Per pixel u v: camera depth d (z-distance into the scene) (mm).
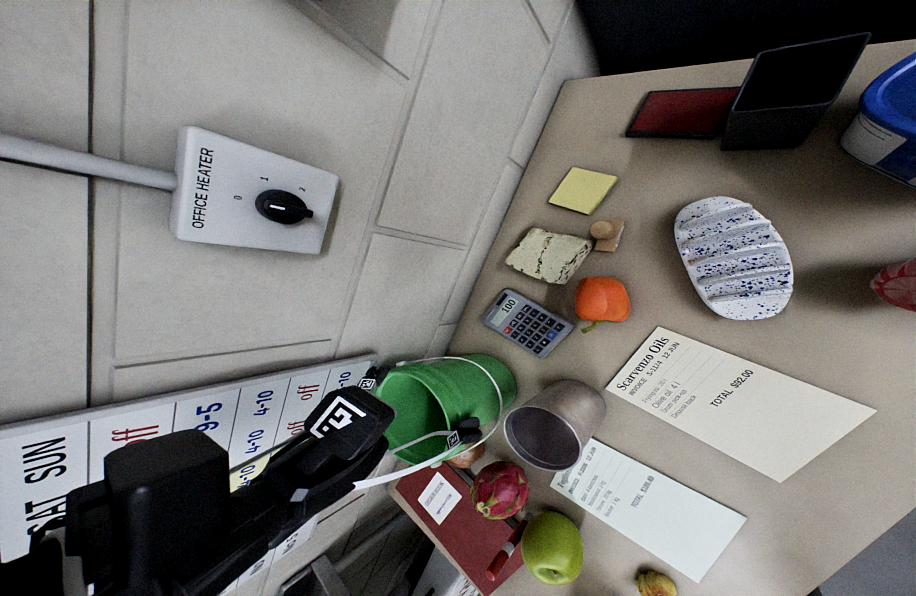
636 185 416
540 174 501
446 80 332
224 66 206
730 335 358
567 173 474
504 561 426
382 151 318
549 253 457
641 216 413
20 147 155
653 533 404
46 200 180
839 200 307
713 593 370
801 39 383
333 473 218
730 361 355
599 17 426
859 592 770
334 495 207
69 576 110
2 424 213
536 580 511
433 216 419
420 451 427
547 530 432
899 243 285
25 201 175
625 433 427
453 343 617
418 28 285
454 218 453
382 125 305
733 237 342
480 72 359
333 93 261
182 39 188
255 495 176
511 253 494
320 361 400
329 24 239
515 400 532
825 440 311
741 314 338
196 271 252
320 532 629
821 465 316
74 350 221
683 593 388
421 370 416
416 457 416
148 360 261
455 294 557
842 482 307
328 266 339
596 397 431
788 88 310
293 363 370
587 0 404
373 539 758
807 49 260
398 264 416
